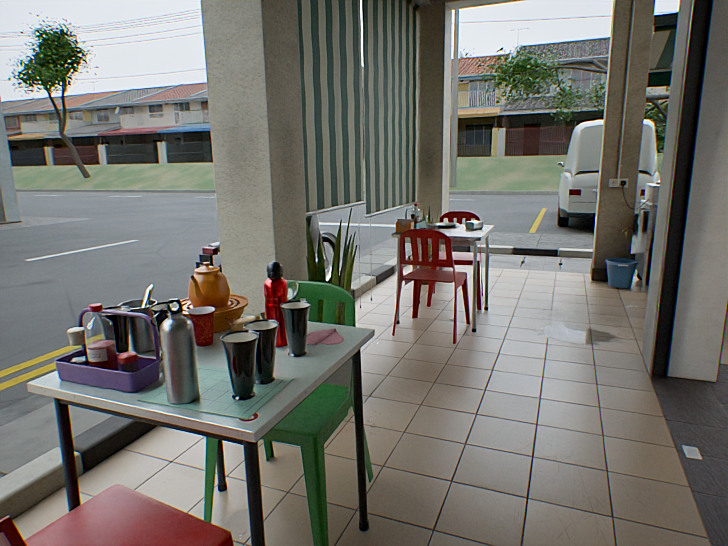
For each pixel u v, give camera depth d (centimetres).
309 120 343.4
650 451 224.2
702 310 286.9
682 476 206.3
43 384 127.8
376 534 177.0
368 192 454.8
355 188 425.7
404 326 401.5
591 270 550.8
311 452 160.6
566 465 215.0
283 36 248.8
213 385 124.7
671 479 204.5
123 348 140.3
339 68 383.1
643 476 206.7
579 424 248.3
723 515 183.4
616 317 414.8
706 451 223.5
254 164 248.8
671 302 291.3
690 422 248.3
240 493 200.4
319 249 273.4
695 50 262.8
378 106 463.5
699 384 289.6
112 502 129.9
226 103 247.6
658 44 532.1
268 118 241.3
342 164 399.4
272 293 146.9
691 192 277.1
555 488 200.1
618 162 509.9
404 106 535.3
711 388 284.4
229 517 186.9
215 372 132.6
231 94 245.5
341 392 189.6
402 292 507.0
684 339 293.4
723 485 200.1
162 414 112.3
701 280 284.0
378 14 449.3
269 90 240.4
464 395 281.1
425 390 288.1
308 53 335.1
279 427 165.0
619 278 505.7
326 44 360.5
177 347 112.1
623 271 502.0
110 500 130.6
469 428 246.3
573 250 671.1
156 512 125.7
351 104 406.1
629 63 488.8
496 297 482.2
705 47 258.7
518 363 324.3
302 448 161.6
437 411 263.6
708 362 291.1
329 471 213.8
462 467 214.9
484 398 277.1
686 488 198.7
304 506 192.2
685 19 269.3
